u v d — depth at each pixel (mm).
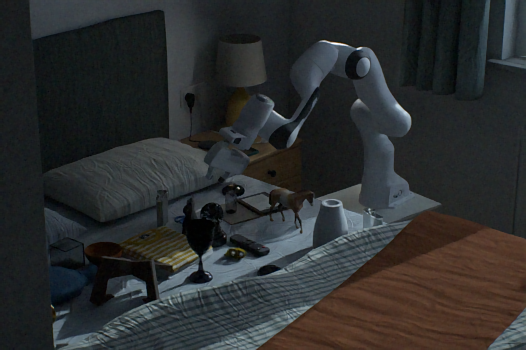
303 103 4001
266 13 5294
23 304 1128
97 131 4587
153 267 3558
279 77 5470
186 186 4327
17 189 1089
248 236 4061
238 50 4917
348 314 3384
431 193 5148
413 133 5125
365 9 5118
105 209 4089
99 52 4504
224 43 4937
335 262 3705
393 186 4462
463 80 4627
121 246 3890
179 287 3706
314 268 3671
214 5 5031
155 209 4272
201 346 3244
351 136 5365
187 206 4017
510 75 4723
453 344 3222
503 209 4919
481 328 3300
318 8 5292
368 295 3491
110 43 4536
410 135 5139
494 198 4934
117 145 4687
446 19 4604
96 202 4114
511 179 4853
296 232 4091
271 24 5338
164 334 3293
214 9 5036
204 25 5014
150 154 4402
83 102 4500
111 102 4606
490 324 3321
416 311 3400
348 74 4119
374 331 3292
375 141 4420
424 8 4648
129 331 3295
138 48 4651
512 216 4777
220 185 4485
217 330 3326
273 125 3954
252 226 4139
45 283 1143
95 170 4286
